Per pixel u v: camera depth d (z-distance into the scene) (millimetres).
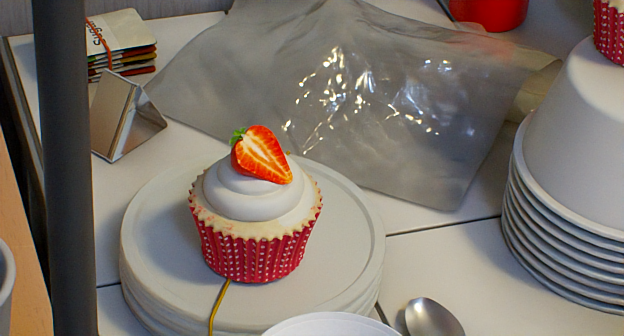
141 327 790
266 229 745
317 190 775
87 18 971
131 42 954
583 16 1058
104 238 843
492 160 922
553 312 821
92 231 609
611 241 796
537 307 823
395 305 816
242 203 742
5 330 681
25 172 1043
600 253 800
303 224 753
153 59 972
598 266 806
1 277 687
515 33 1035
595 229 792
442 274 838
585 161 789
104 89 894
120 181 882
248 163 738
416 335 792
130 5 1033
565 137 797
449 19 1044
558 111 804
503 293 830
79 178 584
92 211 603
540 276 837
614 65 805
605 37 805
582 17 1057
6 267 676
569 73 800
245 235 743
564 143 798
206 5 1054
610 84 791
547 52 1019
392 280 832
